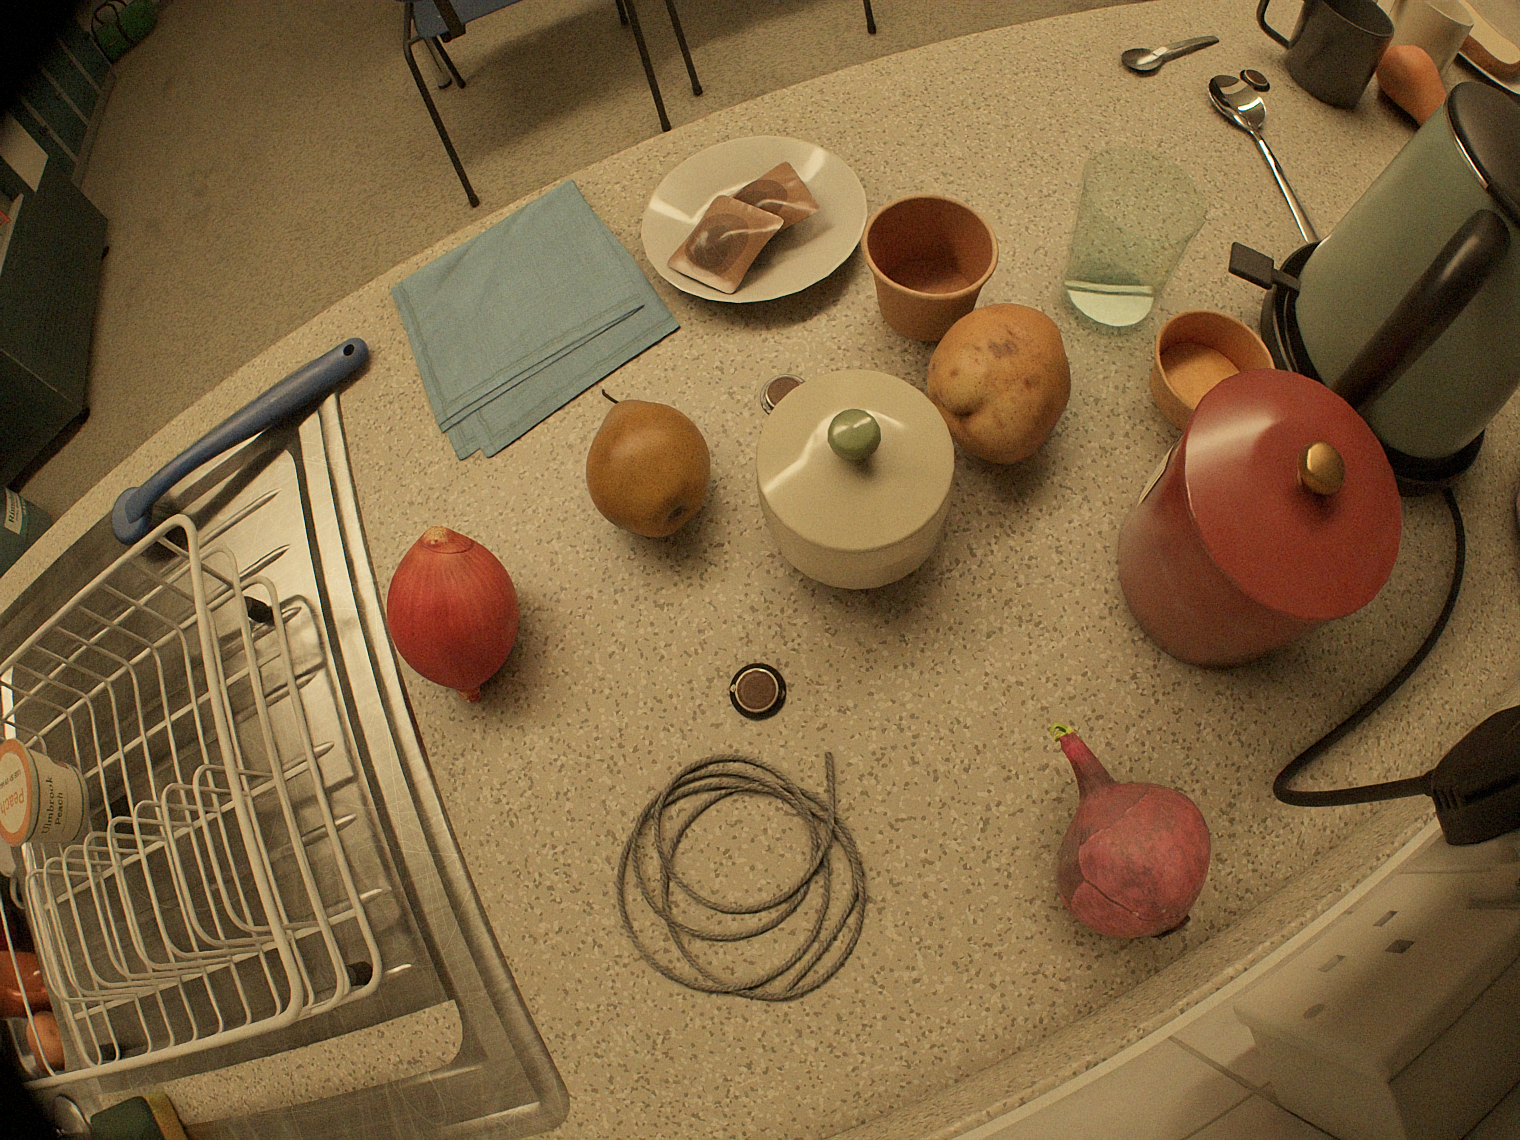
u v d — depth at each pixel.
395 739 0.422
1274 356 0.444
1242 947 0.326
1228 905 0.373
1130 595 0.412
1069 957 0.374
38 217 1.408
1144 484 0.440
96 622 0.464
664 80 1.768
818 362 0.472
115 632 0.463
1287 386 0.326
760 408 0.466
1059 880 0.351
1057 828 0.393
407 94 1.864
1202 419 0.325
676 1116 0.361
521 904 0.397
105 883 0.409
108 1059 0.352
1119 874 0.322
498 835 0.408
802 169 0.501
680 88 1.754
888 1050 0.367
